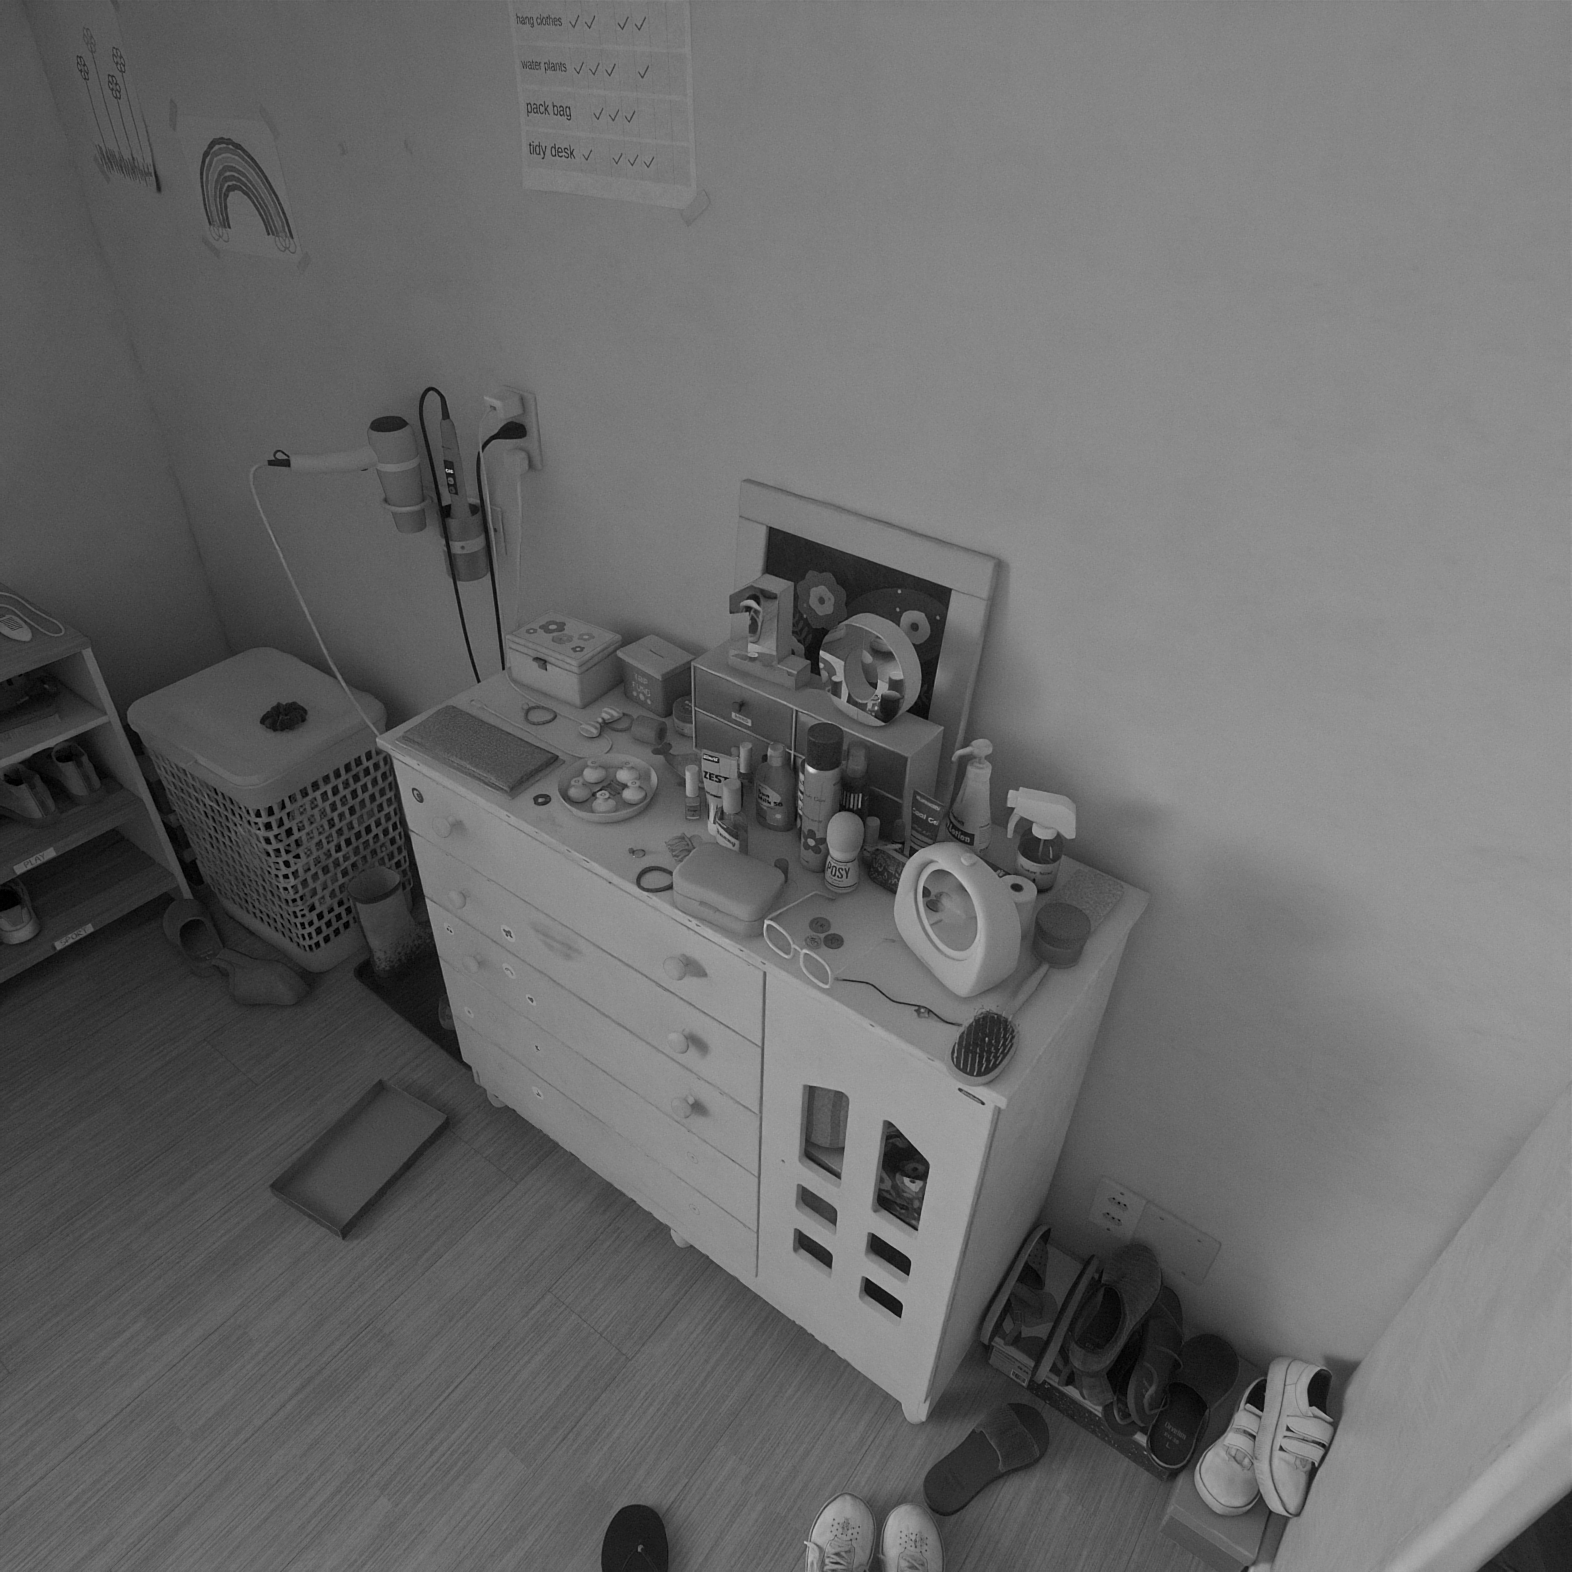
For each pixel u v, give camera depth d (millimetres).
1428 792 1137
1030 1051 1181
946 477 1303
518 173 1477
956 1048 1163
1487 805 1108
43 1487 1610
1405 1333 1375
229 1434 1675
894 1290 1485
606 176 1390
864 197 1197
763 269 1318
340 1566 1544
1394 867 1199
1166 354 1086
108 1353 1765
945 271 1182
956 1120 1216
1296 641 1145
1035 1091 1317
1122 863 1420
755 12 1172
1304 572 1106
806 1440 1694
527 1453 1667
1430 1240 1412
